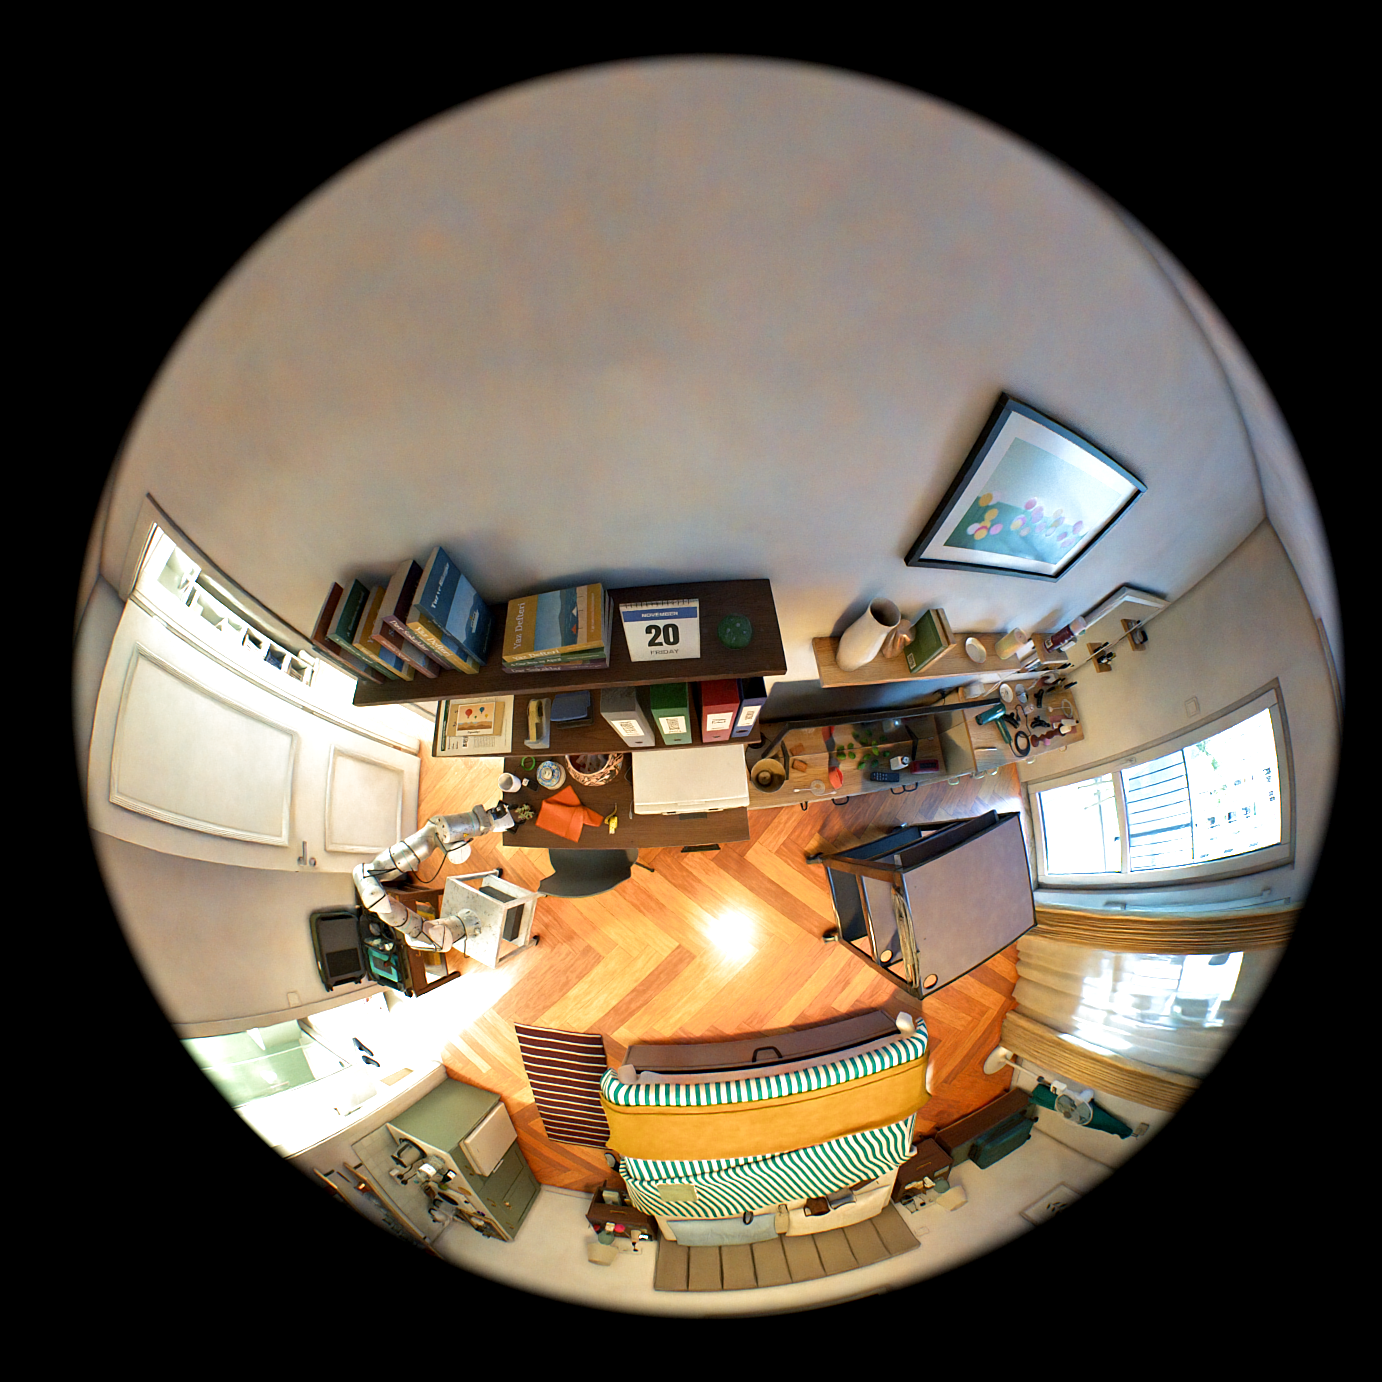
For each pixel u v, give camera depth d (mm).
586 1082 1359
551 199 98
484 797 2113
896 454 462
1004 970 1606
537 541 593
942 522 570
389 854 874
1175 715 826
